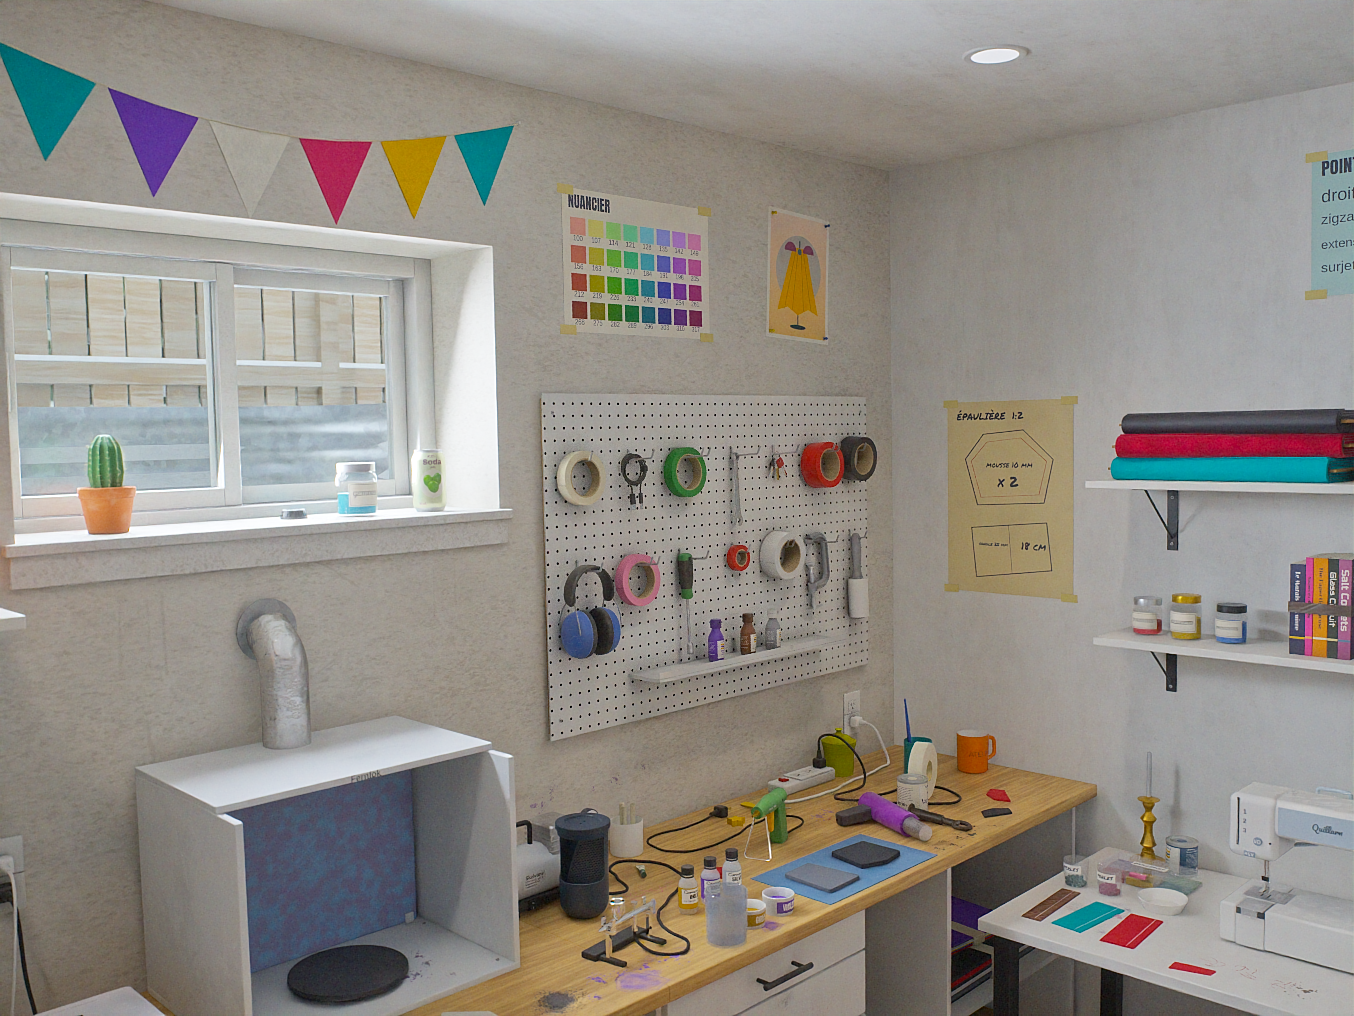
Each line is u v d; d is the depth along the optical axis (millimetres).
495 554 2429
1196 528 2780
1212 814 2789
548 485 2490
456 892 2115
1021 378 3076
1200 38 2202
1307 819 2286
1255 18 2093
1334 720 2589
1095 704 2982
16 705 1809
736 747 2953
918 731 3360
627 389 2666
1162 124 2781
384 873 2146
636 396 2656
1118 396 2896
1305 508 2608
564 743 2569
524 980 1965
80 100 1844
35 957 1836
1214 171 2704
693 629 2803
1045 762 3088
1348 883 2584
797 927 2162
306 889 2040
